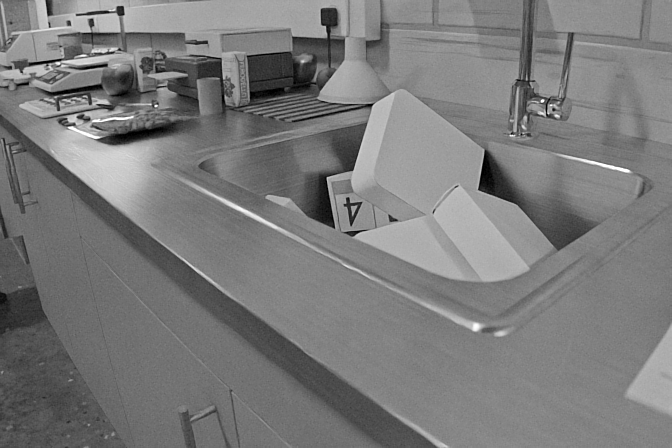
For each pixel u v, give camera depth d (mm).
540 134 791
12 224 2347
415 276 397
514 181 753
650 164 647
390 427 274
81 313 1133
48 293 1513
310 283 396
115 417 1195
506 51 931
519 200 753
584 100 845
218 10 1523
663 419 250
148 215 526
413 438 261
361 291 383
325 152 846
